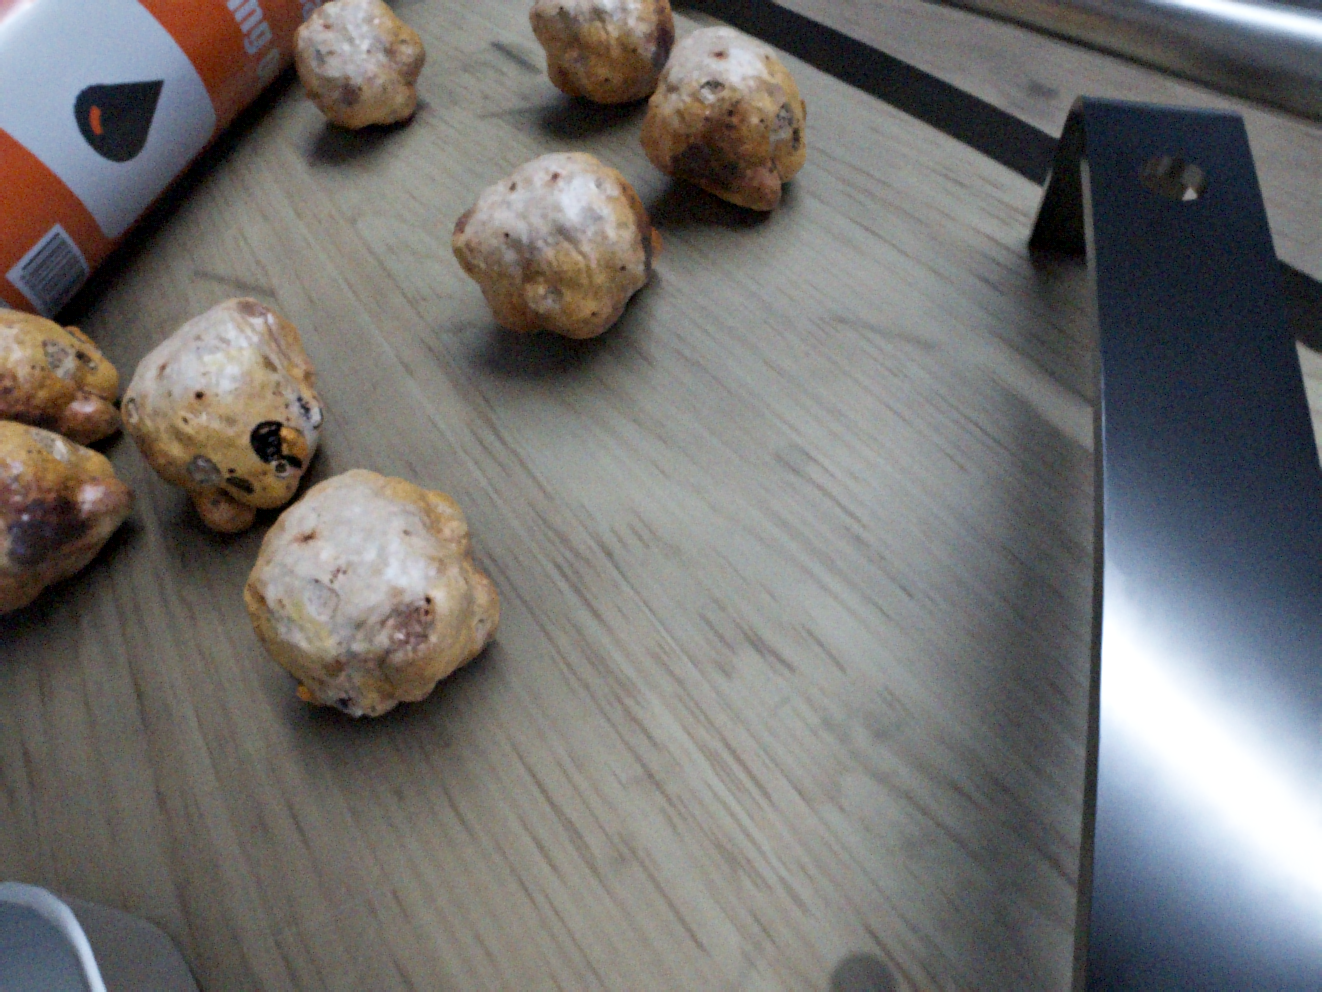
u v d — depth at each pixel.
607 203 0.125
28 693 0.124
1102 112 0.110
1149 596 0.071
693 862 0.098
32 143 0.147
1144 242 0.095
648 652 0.115
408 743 0.112
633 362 0.144
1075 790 0.096
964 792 0.098
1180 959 0.055
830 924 0.092
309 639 0.091
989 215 0.153
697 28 0.208
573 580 0.123
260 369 0.121
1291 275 0.135
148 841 0.108
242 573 0.132
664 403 0.138
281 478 0.127
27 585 0.120
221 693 0.120
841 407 0.133
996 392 0.130
